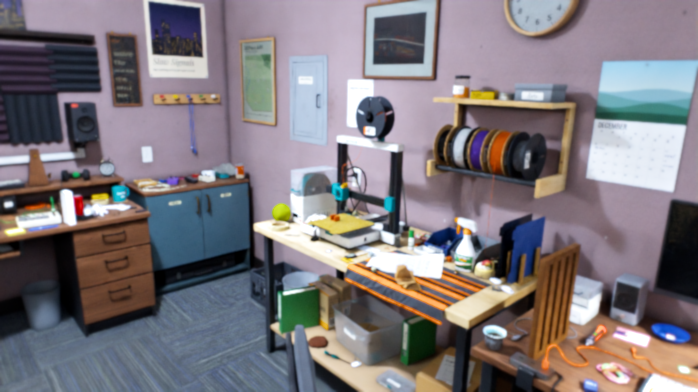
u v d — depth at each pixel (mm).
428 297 1745
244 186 3722
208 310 3263
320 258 2174
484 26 2108
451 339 2525
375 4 2548
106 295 2907
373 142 2267
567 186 1940
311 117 3132
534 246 1930
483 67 2142
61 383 2460
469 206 2312
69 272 2967
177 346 2820
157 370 2586
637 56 1684
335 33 2842
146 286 3070
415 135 2499
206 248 3600
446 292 1794
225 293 3529
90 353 2730
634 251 1788
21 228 2585
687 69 1578
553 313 1497
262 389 2447
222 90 3899
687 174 1626
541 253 2069
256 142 3708
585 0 1783
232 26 3714
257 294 3477
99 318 2906
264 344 2862
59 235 3032
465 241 1977
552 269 1421
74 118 3005
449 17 2236
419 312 1740
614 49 1735
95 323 2913
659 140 1669
